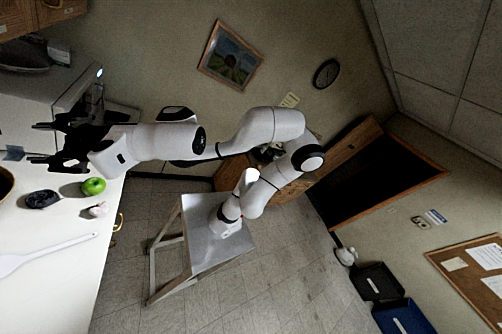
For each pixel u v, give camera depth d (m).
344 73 1.599
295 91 1.555
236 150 0.440
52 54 0.631
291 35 1.148
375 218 2.597
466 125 1.527
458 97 1.247
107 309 0.990
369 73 1.724
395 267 2.316
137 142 0.293
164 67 1.026
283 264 1.973
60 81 0.611
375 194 5.729
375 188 5.761
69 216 0.563
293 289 1.813
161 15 0.843
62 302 0.437
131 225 1.362
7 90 0.479
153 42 0.914
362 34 1.339
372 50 1.503
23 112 0.514
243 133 0.410
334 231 3.038
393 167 5.486
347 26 1.241
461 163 2.031
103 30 0.812
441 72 1.149
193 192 1.956
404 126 2.529
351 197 5.555
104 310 0.981
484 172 1.889
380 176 5.713
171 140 0.298
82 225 0.566
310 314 1.721
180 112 0.355
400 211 2.384
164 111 0.354
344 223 2.920
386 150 3.844
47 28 0.746
